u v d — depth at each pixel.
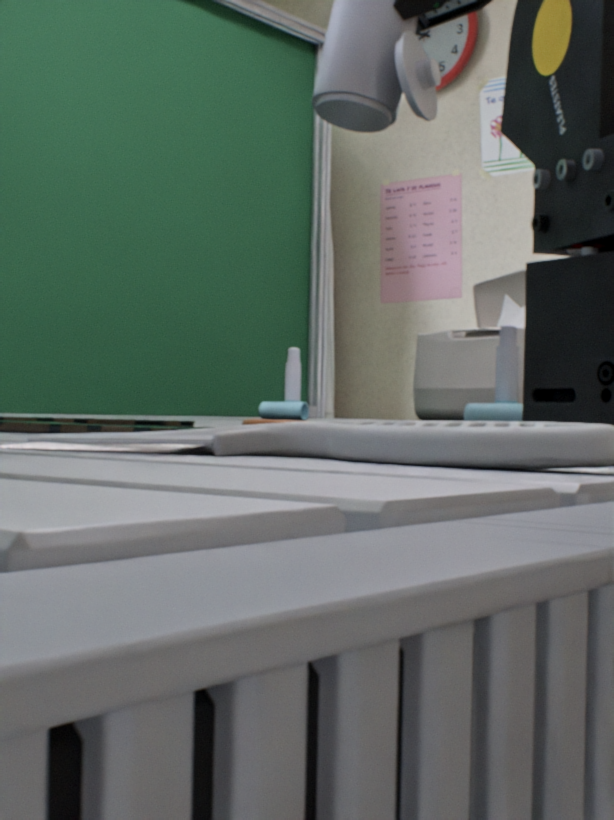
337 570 0.110
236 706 0.086
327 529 0.144
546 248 0.450
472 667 0.110
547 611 0.126
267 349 1.752
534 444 0.242
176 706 0.079
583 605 0.130
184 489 0.176
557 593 0.122
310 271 1.829
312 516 0.142
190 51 1.610
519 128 0.474
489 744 0.116
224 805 0.086
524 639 0.119
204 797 0.086
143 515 0.127
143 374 1.551
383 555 0.123
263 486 0.180
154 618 0.083
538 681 0.127
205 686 0.080
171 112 1.583
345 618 0.092
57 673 0.069
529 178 2.655
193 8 1.614
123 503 0.143
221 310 1.670
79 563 0.113
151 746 0.077
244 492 0.170
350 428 0.274
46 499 0.146
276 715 0.087
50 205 1.422
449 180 2.771
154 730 0.077
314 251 1.826
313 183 1.828
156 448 0.282
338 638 0.092
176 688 0.077
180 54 1.595
